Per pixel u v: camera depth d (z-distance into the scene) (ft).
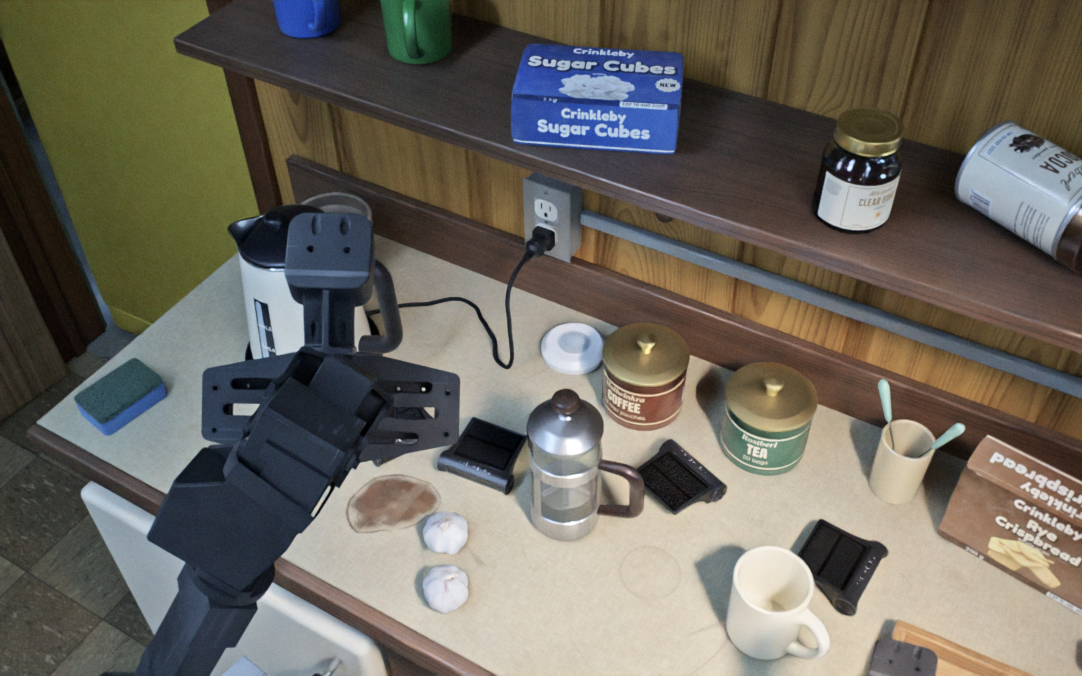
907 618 3.706
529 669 3.592
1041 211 2.937
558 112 3.422
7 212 7.785
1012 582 3.802
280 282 4.075
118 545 4.756
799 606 3.396
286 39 4.066
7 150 7.606
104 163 7.561
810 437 4.298
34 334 8.226
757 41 3.599
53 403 8.477
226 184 6.997
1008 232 3.164
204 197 7.214
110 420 4.326
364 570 3.883
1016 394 3.954
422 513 4.059
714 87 3.769
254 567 1.742
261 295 4.141
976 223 3.197
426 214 4.972
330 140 5.113
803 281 4.144
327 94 3.821
